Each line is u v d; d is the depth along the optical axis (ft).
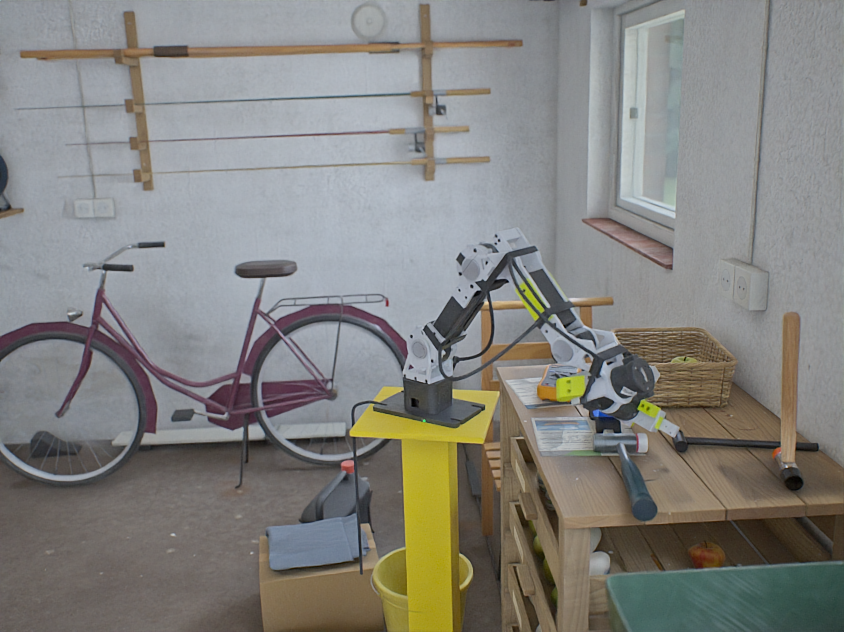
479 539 9.902
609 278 9.868
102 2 11.708
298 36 11.956
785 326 4.512
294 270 11.026
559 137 12.314
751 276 5.732
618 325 9.564
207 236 12.600
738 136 6.142
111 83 11.983
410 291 12.977
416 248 12.812
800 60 5.194
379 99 12.232
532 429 5.572
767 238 5.743
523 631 6.348
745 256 6.107
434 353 5.403
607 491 4.655
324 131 12.305
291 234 12.659
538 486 6.411
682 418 5.684
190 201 12.457
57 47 11.824
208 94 12.090
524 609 6.458
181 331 12.946
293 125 12.260
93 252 12.571
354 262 12.817
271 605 7.921
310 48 11.422
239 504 10.971
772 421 5.581
